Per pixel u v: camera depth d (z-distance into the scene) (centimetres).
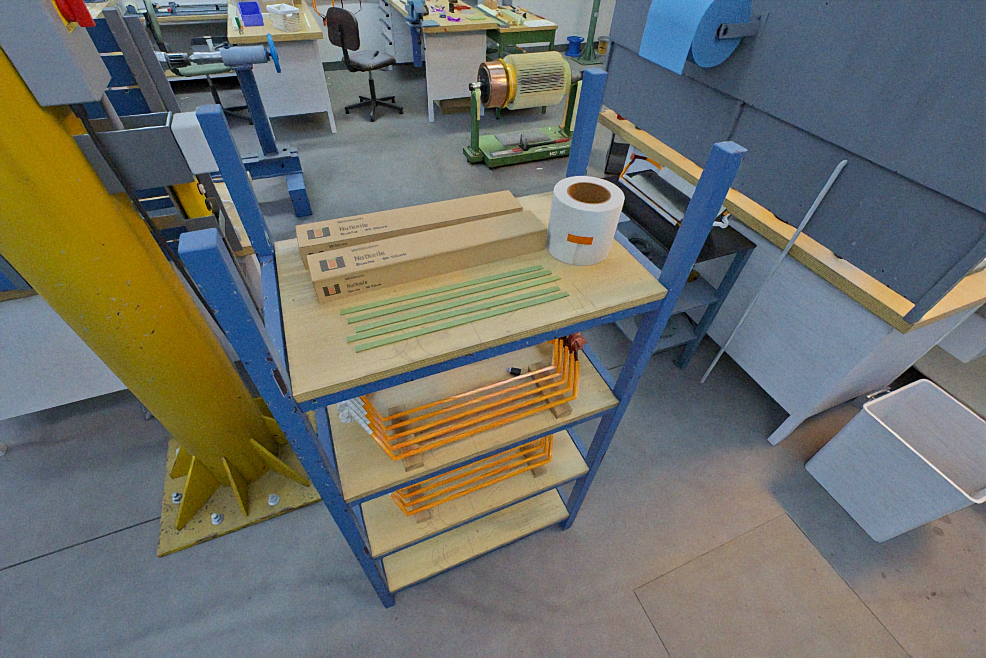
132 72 108.0
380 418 96.3
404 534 117.4
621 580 158.1
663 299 82.3
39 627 143.0
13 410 171.8
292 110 392.3
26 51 76.3
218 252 43.5
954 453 167.2
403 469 92.4
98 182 95.1
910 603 156.1
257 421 167.1
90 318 106.6
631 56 212.9
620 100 227.7
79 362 168.6
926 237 125.3
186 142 97.0
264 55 265.7
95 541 161.5
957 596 158.1
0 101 77.1
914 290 131.1
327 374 64.5
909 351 173.9
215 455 157.2
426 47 396.7
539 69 340.3
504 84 336.4
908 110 120.6
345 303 75.2
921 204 124.5
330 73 538.6
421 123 440.4
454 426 95.6
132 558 158.0
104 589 151.0
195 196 119.6
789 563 164.0
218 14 439.2
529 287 79.6
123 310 108.7
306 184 348.2
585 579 157.9
